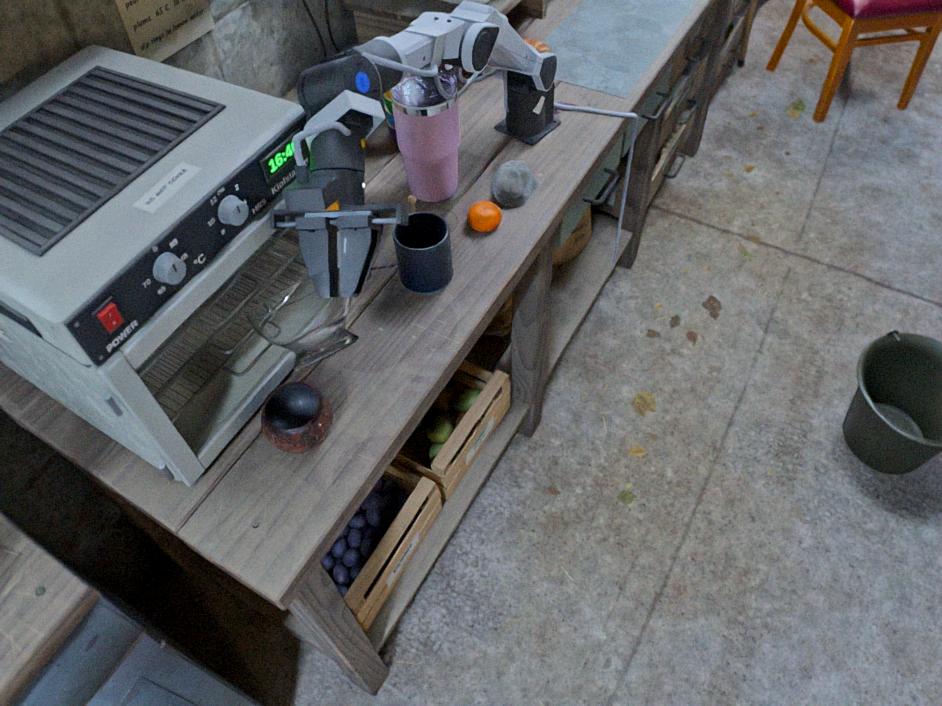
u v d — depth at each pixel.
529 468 1.719
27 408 0.925
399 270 1.003
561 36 1.464
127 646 0.798
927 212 2.225
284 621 1.381
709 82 2.206
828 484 1.644
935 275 2.049
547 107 1.228
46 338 0.653
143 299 0.656
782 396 1.809
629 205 1.942
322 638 1.059
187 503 0.825
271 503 0.822
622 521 1.619
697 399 1.818
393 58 0.763
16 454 1.138
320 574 0.923
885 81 2.723
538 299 1.356
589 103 1.304
